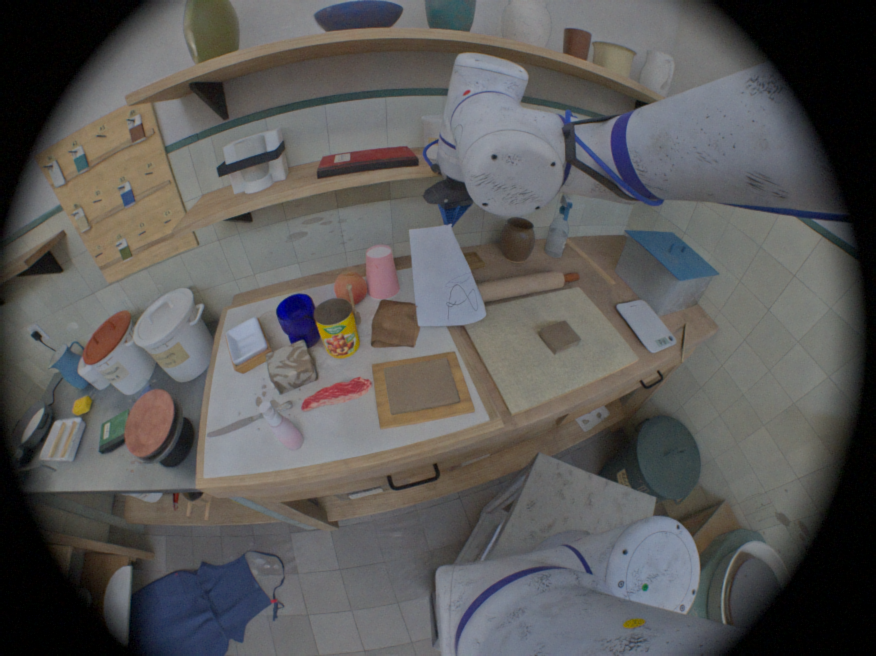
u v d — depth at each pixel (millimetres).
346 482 545
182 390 651
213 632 611
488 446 618
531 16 349
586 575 177
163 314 595
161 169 459
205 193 575
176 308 610
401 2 386
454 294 611
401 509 1161
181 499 929
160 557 786
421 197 813
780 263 457
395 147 629
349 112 574
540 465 578
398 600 869
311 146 608
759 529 498
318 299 731
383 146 669
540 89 627
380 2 280
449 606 217
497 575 228
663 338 671
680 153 136
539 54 391
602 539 279
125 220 487
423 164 569
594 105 681
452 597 227
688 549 204
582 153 245
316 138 597
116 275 568
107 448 470
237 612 707
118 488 416
